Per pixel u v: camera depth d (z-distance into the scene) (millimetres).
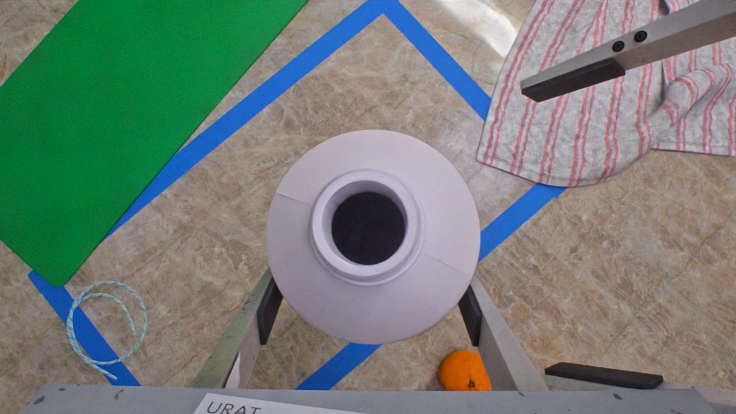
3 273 506
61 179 515
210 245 513
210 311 505
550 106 531
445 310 142
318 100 534
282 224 142
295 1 543
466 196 146
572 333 508
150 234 514
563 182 519
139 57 532
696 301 514
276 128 529
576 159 509
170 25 537
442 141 530
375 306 131
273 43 541
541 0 547
